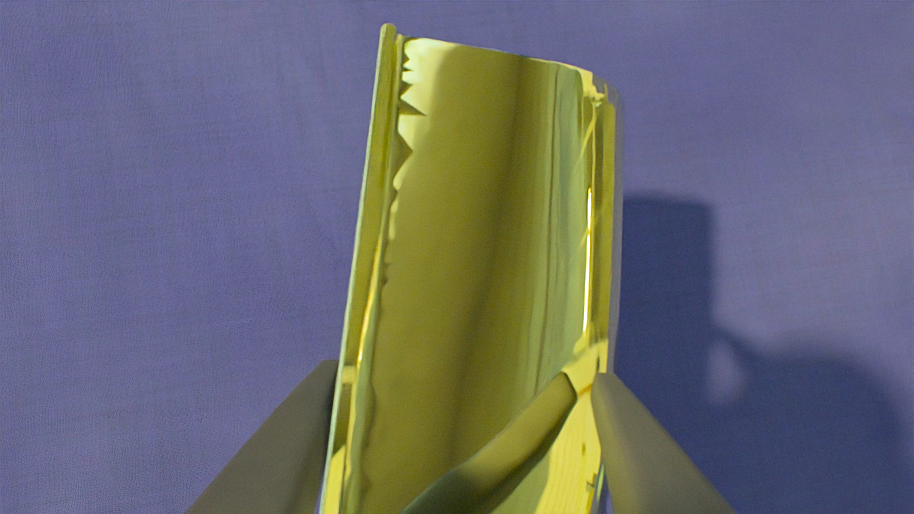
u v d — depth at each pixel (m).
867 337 0.385
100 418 0.332
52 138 0.352
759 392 0.372
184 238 0.351
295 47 0.375
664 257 0.379
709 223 0.385
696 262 0.381
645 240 0.379
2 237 0.341
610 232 0.160
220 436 0.337
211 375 0.341
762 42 0.409
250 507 0.100
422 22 0.386
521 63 0.158
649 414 0.127
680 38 0.403
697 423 0.365
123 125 0.357
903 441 0.377
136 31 0.366
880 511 0.369
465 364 0.138
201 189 0.356
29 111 0.352
